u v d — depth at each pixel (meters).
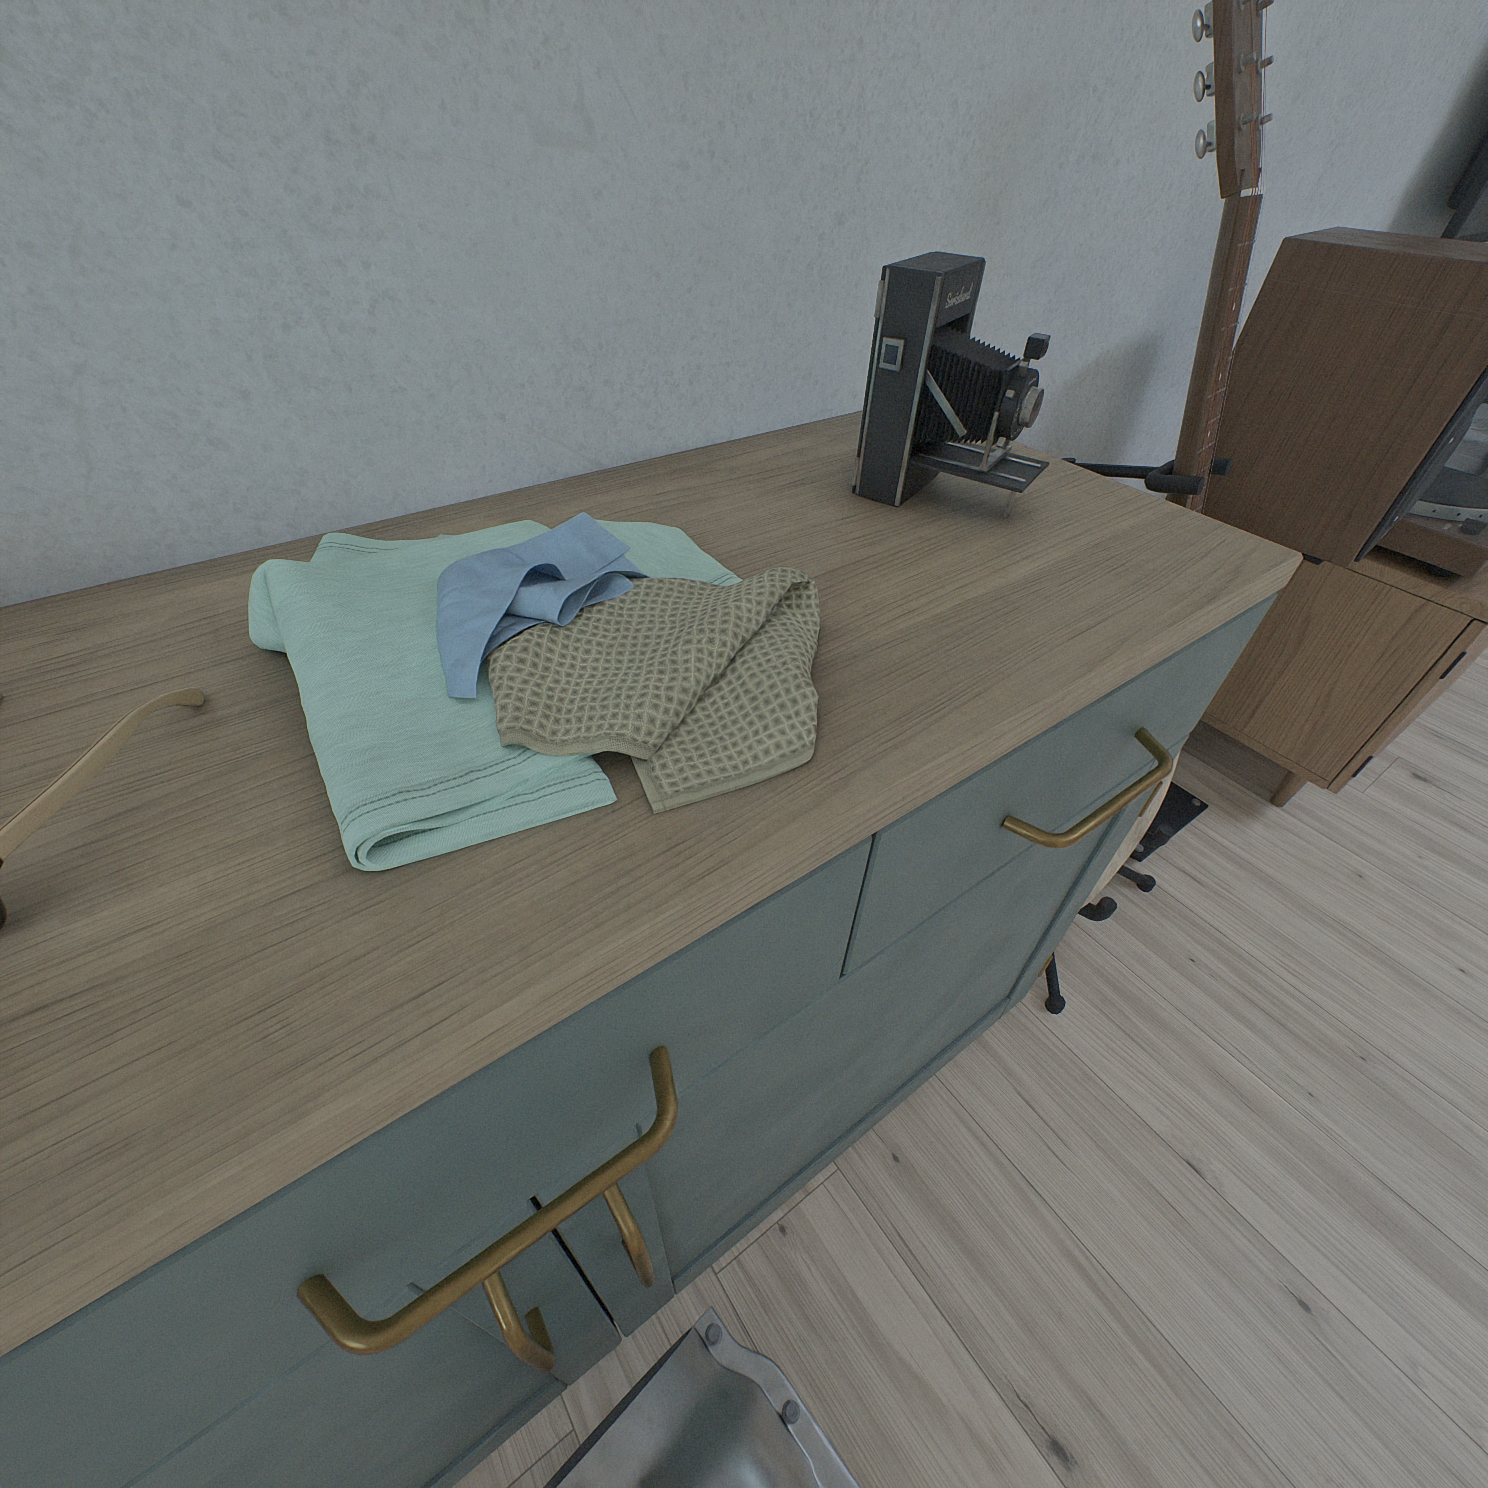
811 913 0.361
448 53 0.411
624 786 0.328
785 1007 0.420
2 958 0.256
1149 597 0.469
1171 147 0.807
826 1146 0.789
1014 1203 0.880
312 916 0.272
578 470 0.607
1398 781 1.463
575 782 0.322
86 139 0.352
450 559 0.425
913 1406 0.741
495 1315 0.372
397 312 0.468
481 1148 0.296
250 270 0.414
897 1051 0.719
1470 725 1.606
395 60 0.400
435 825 0.295
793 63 0.523
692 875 0.292
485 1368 0.503
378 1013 0.245
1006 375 0.477
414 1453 0.521
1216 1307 0.810
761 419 0.688
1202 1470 0.712
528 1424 0.722
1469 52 1.065
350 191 0.420
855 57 0.546
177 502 0.457
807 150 0.566
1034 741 0.411
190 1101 0.222
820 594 0.460
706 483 0.585
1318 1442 0.730
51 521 0.426
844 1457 0.711
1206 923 1.193
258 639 0.380
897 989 0.575
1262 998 1.095
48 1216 0.199
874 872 0.380
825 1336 0.780
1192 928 1.185
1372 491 0.834
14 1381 0.207
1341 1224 0.874
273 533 0.499
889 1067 0.742
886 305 0.481
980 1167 0.909
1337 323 0.793
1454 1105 0.984
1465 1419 0.746
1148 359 1.029
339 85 0.393
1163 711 0.544
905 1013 0.642
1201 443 0.726
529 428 0.562
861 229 0.634
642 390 0.599
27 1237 0.195
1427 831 1.362
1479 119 1.207
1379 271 0.751
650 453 0.638
